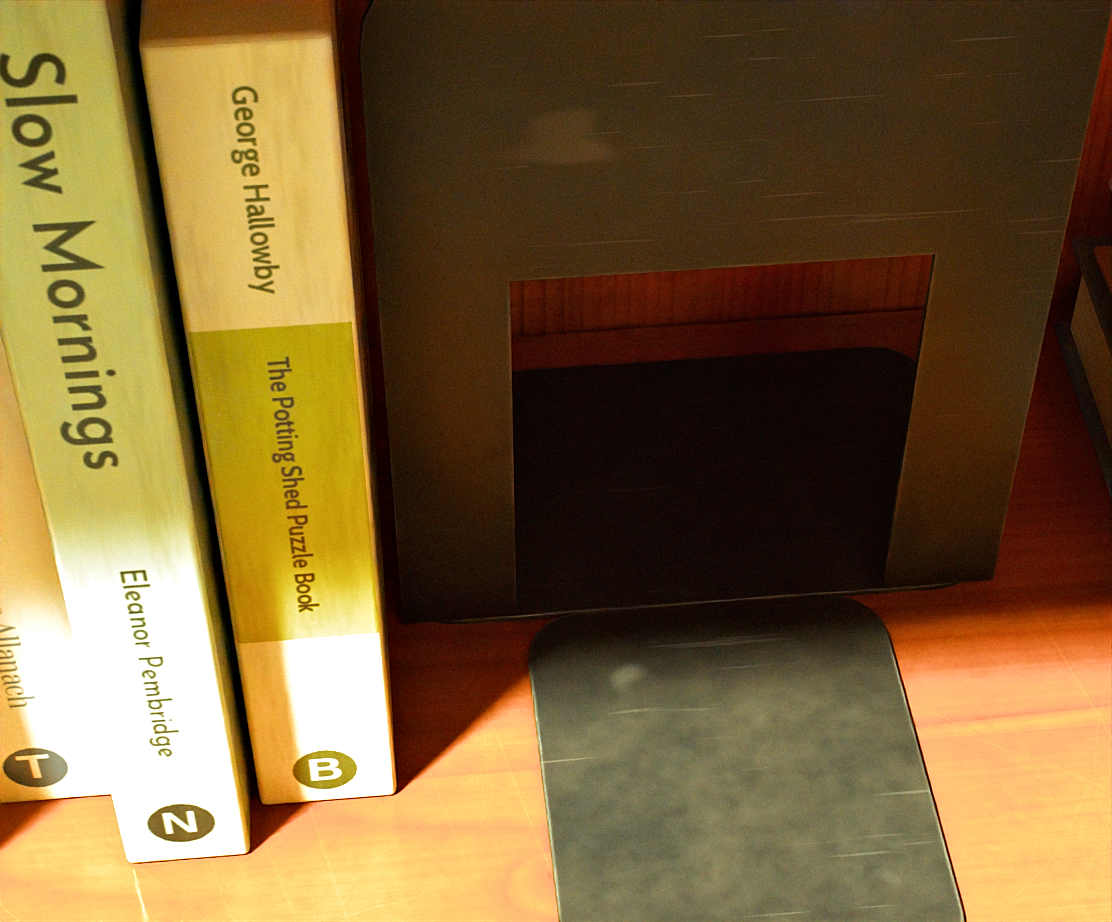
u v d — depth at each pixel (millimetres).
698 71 373
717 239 400
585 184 388
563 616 468
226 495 373
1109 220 527
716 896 419
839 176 392
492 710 452
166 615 376
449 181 384
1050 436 508
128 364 335
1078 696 455
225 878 424
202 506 378
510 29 363
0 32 291
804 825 431
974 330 422
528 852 428
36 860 427
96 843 430
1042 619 470
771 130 383
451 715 452
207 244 334
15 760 426
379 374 523
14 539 383
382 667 409
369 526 382
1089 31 375
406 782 440
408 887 422
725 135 383
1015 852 428
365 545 385
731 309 535
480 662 461
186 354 369
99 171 309
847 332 533
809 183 393
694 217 396
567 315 531
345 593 393
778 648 462
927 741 447
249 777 437
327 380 356
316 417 362
